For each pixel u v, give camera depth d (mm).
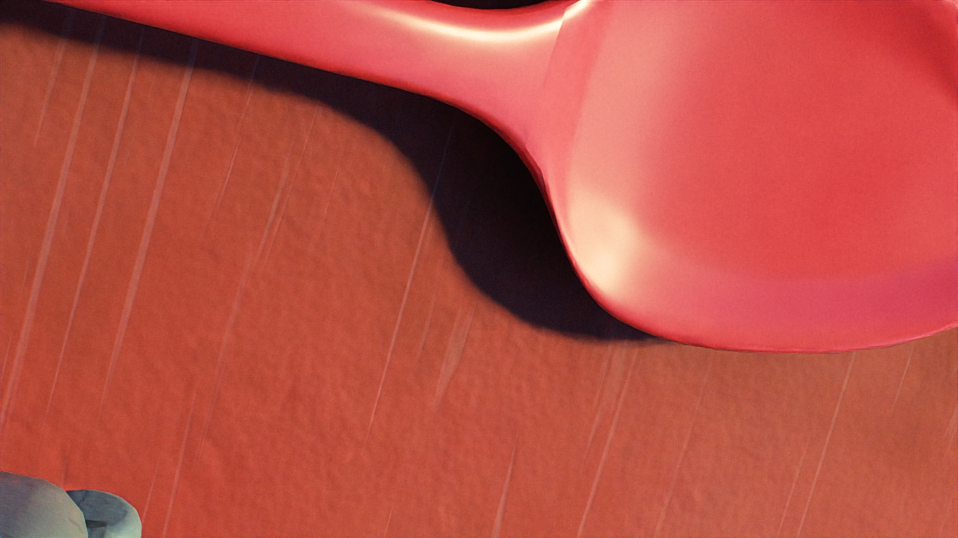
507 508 197
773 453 208
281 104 176
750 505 208
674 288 190
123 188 173
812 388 208
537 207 189
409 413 190
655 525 204
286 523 187
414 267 186
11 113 167
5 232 169
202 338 179
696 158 189
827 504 212
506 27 173
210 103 174
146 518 181
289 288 181
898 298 196
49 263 172
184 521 183
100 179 172
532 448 196
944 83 193
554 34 176
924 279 197
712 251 191
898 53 192
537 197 189
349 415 187
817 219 194
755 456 207
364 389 187
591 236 185
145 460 180
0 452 174
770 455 208
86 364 175
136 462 180
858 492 214
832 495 212
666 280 190
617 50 182
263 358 182
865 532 216
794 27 189
